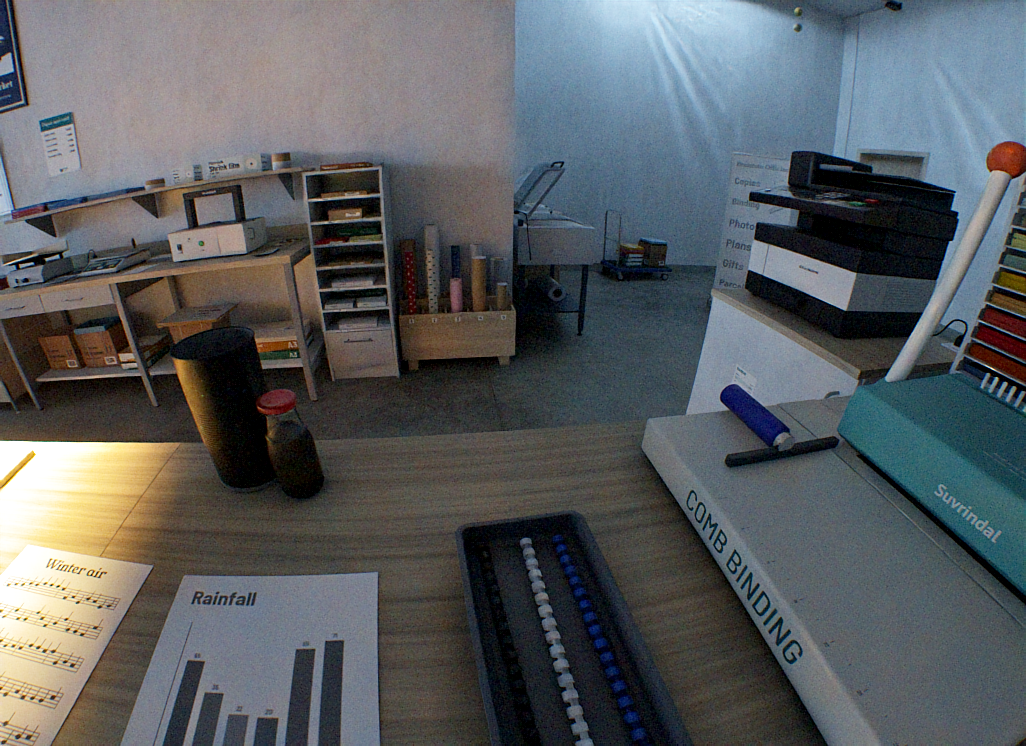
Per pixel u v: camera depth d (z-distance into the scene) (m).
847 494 0.385
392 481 0.522
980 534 0.264
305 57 1.992
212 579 0.360
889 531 0.328
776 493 0.400
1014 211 0.512
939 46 2.835
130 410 2.214
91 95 1.820
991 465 0.279
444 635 0.330
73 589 0.313
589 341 3.196
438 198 2.516
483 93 2.237
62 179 2.021
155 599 0.327
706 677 0.279
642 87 4.282
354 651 0.308
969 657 0.195
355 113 2.202
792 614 0.268
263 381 0.477
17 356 1.956
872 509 0.359
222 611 0.328
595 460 0.561
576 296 4.271
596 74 4.176
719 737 0.230
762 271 1.149
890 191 0.937
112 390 2.438
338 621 0.335
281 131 2.184
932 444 0.331
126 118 1.946
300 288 2.670
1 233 2.071
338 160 2.323
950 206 0.767
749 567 0.328
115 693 0.233
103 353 2.251
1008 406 0.381
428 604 0.360
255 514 0.453
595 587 0.371
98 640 0.271
